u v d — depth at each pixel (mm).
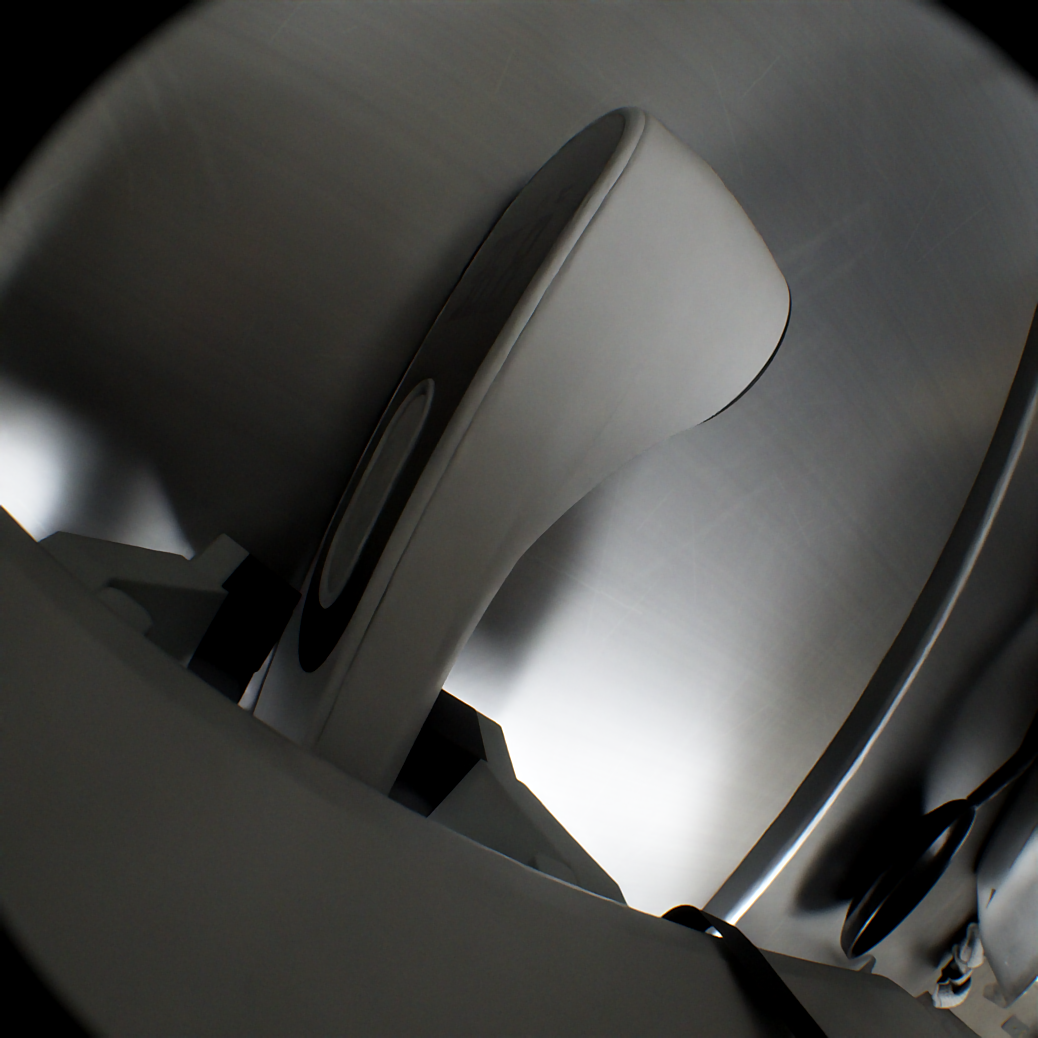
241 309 71
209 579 61
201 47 51
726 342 64
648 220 53
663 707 127
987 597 185
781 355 111
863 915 197
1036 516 190
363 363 81
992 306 140
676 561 116
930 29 100
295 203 69
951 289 129
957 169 119
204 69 53
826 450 124
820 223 106
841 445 126
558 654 111
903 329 125
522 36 71
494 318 57
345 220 73
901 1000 62
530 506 59
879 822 203
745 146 93
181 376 70
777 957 56
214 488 78
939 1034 56
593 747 122
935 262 124
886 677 180
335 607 63
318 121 65
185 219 63
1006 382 154
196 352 70
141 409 69
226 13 50
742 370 69
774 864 178
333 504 86
